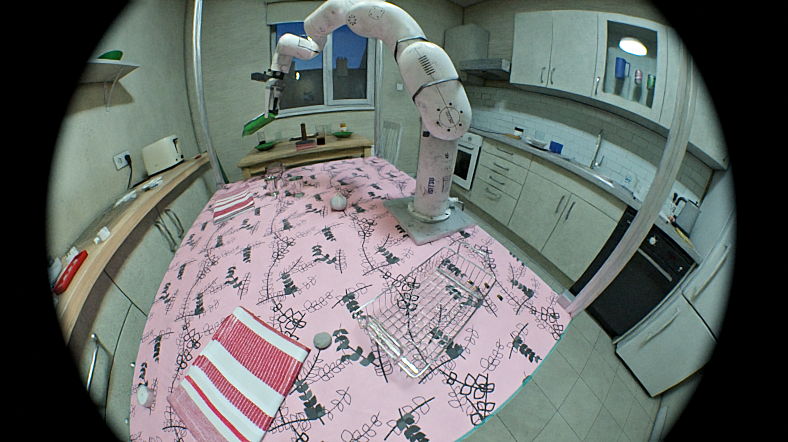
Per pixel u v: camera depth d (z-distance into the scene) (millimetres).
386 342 252
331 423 153
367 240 451
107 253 130
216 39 787
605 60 468
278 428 132
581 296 241
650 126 424
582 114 982
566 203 1014
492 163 1565
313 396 179
